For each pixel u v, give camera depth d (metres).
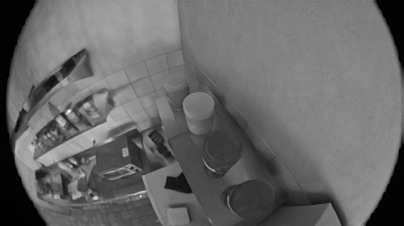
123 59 0.629
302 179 0.237
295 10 0.133
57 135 0.406
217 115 0.558
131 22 0.503
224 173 0.389
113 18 0.426
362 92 0.075
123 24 0.485
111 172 0.673
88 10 0.295
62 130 0.441
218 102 0.565
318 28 0.114
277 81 0.249
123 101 0.826
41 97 0.211
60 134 0.418
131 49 0.617
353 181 0.080
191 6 0.439
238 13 0.256
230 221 0.272
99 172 0.628
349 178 0.093
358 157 0.082
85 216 0.721
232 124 0.516
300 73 0.187
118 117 0.892
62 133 0.426
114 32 0.485
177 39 0.730
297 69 0.190
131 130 1.064
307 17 0.121
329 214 0.090
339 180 0.120
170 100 0.533
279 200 0.300
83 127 0.482
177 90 0.480
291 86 0.218
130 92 0.812
